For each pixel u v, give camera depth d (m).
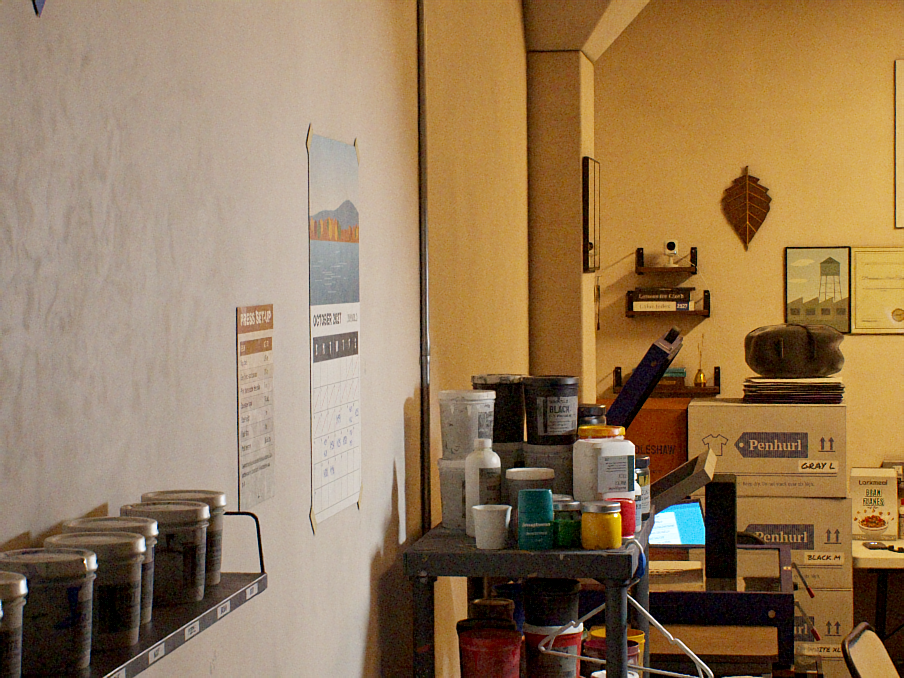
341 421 3.702
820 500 7.812
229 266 2.943
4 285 2.076
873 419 8.599
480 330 5.510
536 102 6.605
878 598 8.409
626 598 4.000
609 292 8.725
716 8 8.625
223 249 2.911
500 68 5.945
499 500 4.230
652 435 7.924
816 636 5.550
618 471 4.162
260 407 3.110
